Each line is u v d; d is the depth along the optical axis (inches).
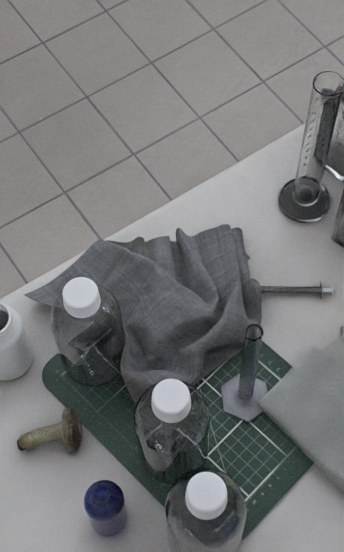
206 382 32.71
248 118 83.55
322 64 86.44
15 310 34.47
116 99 85.06
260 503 30.54
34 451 31.73
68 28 89.56
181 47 88.06
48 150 82.32
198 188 37.06
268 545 29.98
